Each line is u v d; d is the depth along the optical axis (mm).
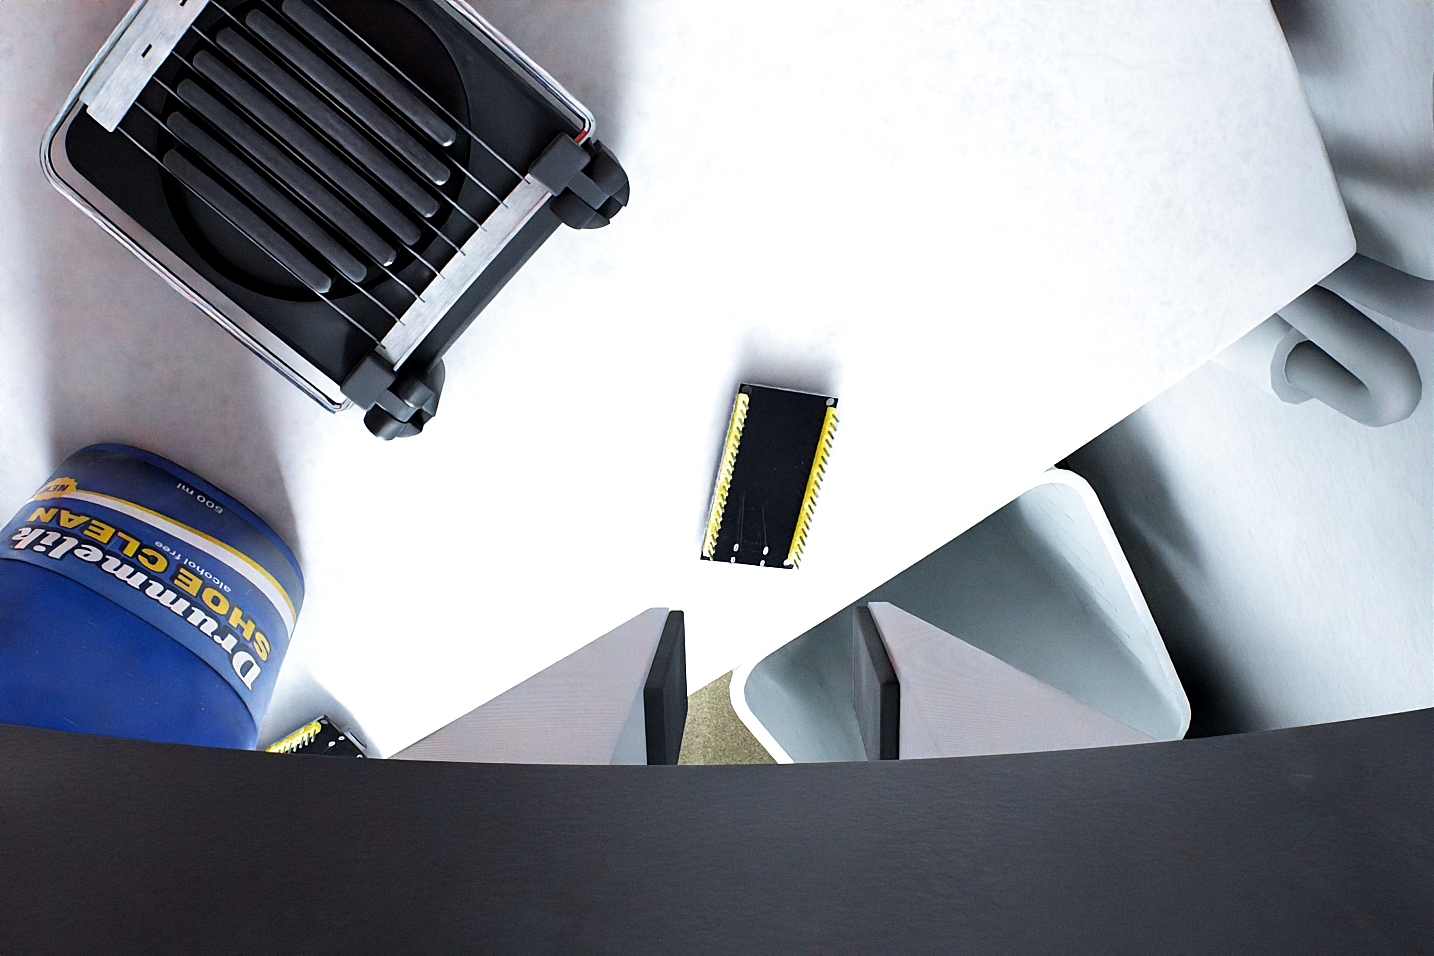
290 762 52
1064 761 51
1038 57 263
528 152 228
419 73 222
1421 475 427
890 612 129
